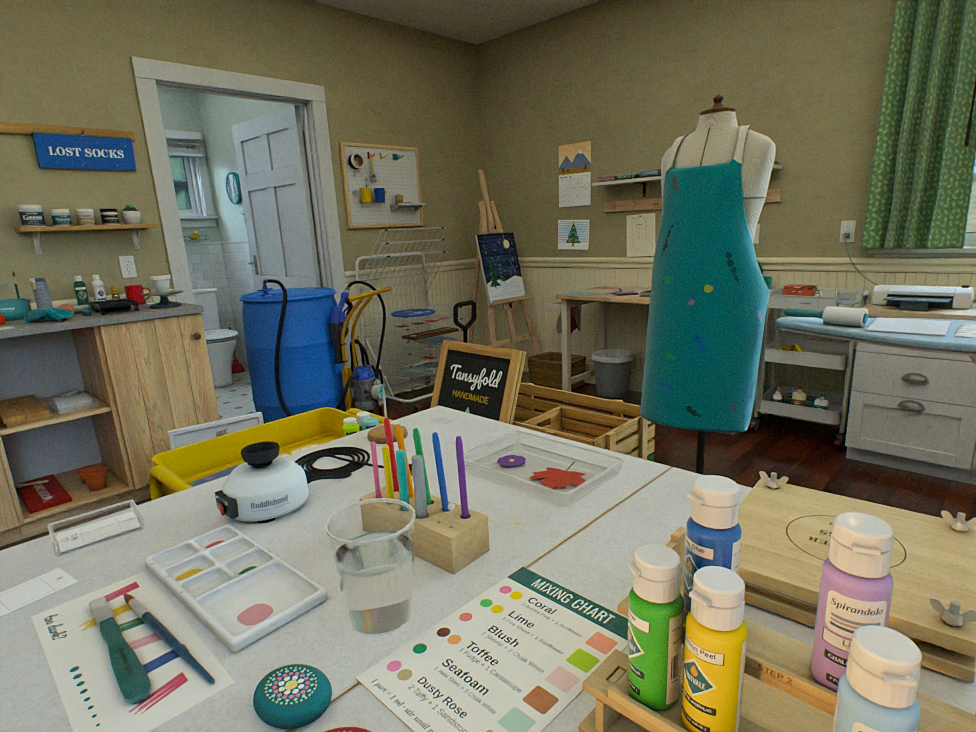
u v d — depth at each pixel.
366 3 3.594
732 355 1.796
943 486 2.524
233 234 5.022
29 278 2.723
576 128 4.056
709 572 0.331
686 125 3.526
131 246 3.007
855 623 0.306
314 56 3.575
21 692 0.454
